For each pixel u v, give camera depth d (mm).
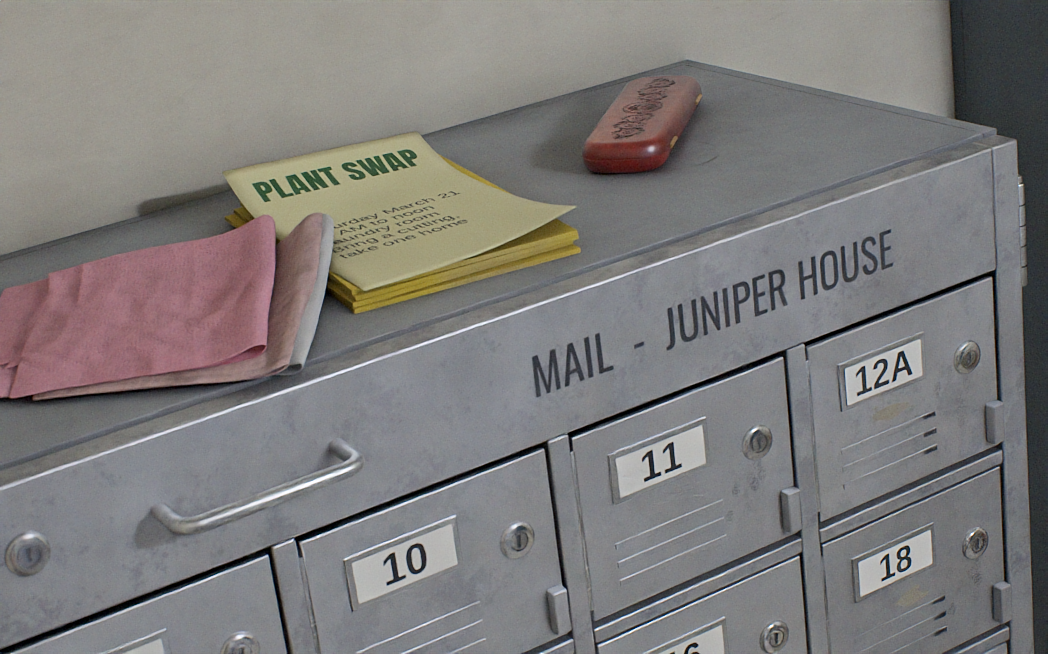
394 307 1067
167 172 1300
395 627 1055
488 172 1286
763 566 1189
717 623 1179
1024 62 1581
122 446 942
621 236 1130
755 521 1177
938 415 1239
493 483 1066
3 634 932
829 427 1191
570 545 1104
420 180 1239
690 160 1253
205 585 986
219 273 1115
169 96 1288
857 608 1243
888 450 1222
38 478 922
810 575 1212
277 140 1337
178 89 1290
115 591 958
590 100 1425
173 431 954
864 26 1593
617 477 1109
